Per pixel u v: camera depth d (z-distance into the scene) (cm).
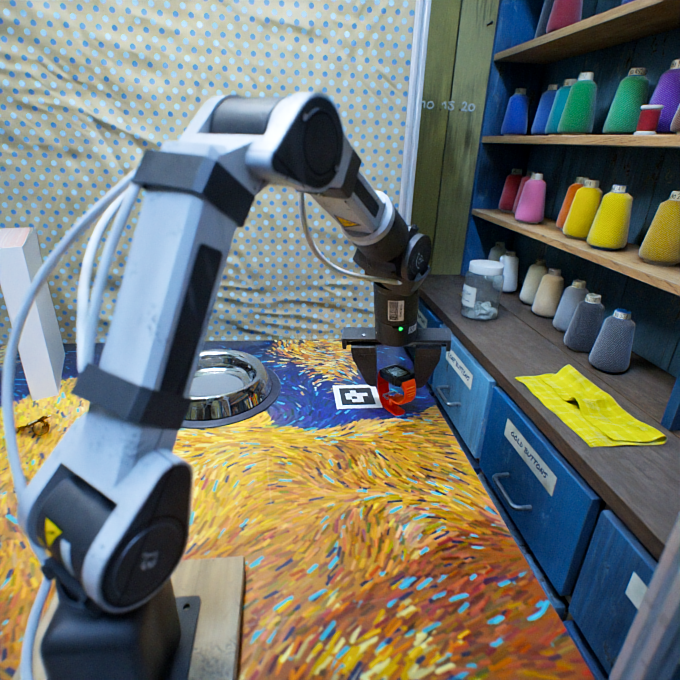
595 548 55.9
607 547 53.8
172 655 33.2
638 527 50.0
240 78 72.9
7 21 66.6
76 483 28.7
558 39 90.0
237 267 85.0
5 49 67.9
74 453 29.2
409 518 49.4
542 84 119.6
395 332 59.4
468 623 38.8
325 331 92.3
